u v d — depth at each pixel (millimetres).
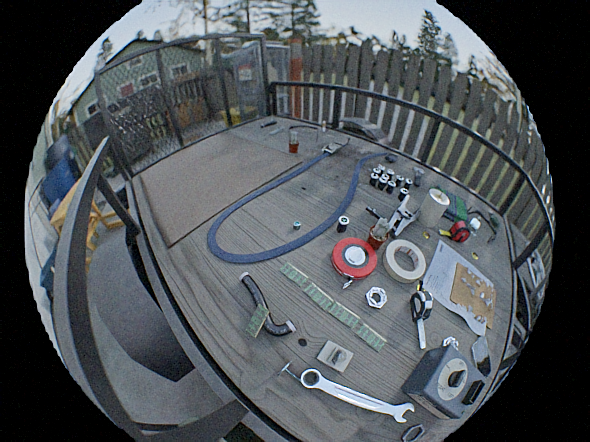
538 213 407
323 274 409
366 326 317
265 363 279
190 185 675
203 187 659
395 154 859
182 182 696
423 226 498
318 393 235
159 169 814
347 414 198
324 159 783
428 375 177
